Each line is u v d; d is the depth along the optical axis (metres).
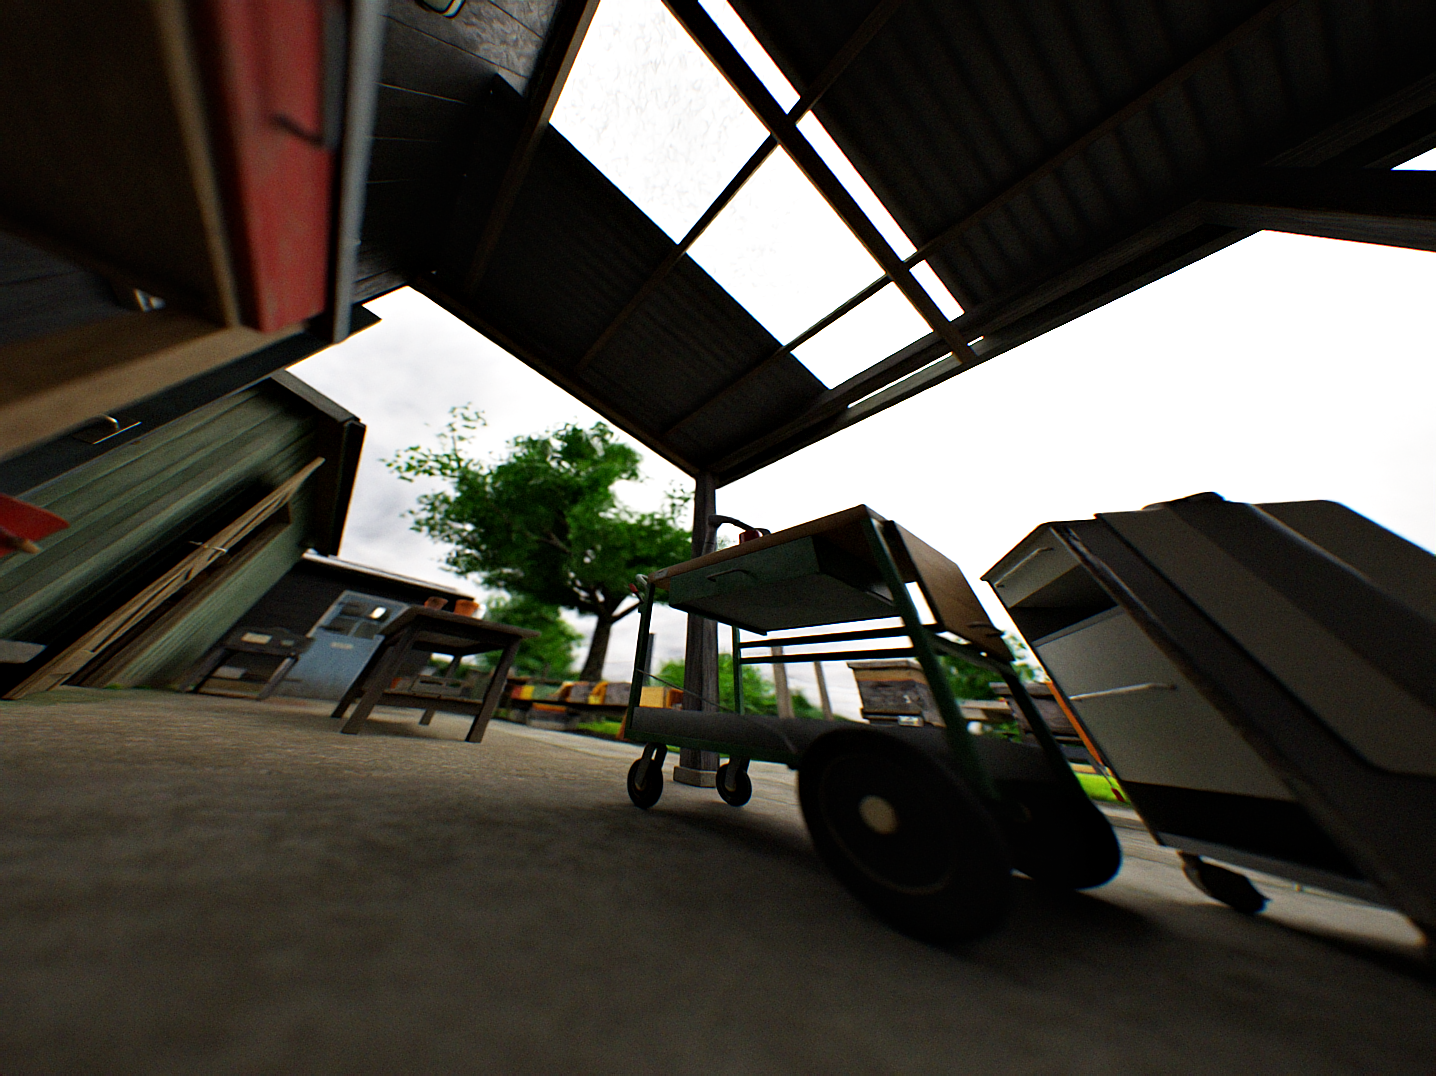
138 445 2.114
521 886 0.435
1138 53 1.154
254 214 0.359
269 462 2.681
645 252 1.900
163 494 2.065
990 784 0.477
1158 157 1.291
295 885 0.381
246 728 1.517
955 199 1.486
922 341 1.802
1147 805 0.782
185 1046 0.205
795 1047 0.251
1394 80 1.014
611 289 2.075
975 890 0.404
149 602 2.139
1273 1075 0.276
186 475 2.167
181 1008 0.228
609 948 0.336
